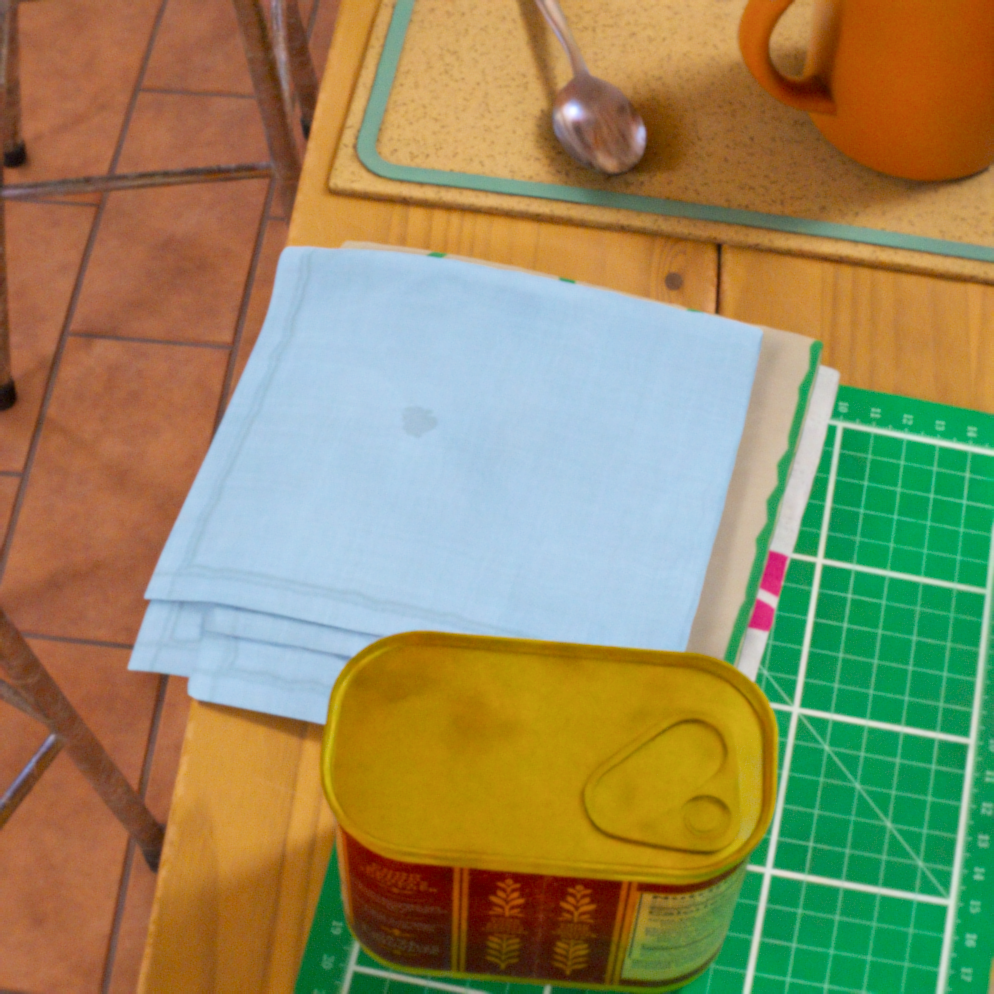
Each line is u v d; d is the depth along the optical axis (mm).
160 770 1587
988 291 675
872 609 604
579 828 476
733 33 732
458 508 604
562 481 610
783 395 628
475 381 629
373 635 584
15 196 1598
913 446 636
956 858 561
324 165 696
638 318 633
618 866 467
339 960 541
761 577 599
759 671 592
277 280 659
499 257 676
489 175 690
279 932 547
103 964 1498
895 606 605
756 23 640
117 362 1800
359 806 477
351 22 735
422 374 632
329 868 555
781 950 545
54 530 1704
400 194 685
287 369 642
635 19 734
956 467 632
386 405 626
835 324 665
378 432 620
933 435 639
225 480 621
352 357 638
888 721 584
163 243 1875
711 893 485
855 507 623
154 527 1708
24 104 1970
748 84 718
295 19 1793
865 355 658
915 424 641
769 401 628
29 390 1782
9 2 1717
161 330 1820
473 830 475
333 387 632
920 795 571
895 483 628
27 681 1269
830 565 612
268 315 657
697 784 483
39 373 1792
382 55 719
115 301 1837
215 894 552
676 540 598
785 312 667
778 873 557
